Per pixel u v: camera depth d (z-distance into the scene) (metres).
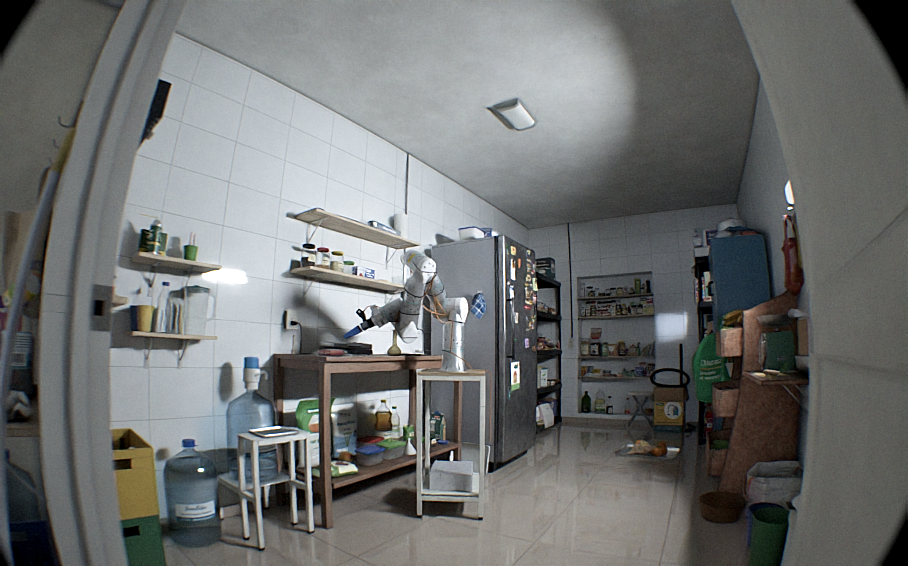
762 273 2.582
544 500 2.308
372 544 1.725
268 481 1.812
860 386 0.404
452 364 2.272
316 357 1.979
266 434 1.714
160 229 1.546
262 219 2.190
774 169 2.063
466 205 4.155
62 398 0.487
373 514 2.095
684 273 4.342
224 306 1.974
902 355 0.247
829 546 0.422
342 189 2.729
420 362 2.604
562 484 2.590
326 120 2.610
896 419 0.256
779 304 1.882
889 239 0.269
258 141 2.161
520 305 3.224
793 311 0.738
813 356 0.751
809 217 0.699
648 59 1.965
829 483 0.510
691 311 4.259
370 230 2.659
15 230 0.966
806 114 0.532
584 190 4.076
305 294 2.421
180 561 1.300
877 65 0.200
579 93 2.401
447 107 2.653
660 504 2.055
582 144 3.096
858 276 0.392
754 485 1.592
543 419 4.287
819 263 0.659
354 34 1.894
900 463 0.228
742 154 2.890
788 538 1.002
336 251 2.517
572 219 5.060
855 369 0.442
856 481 0.361
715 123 2.509
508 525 1.963
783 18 0.462
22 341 0.679
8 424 0.490
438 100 2.567
